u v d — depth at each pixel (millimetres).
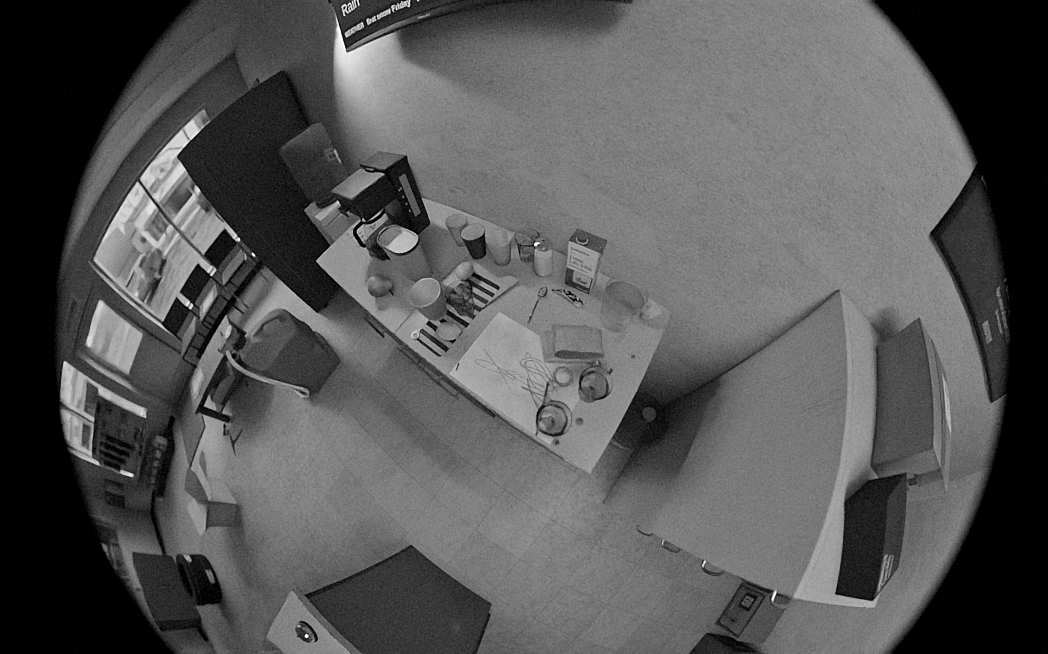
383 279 819
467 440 1494
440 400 1604
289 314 1374
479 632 738
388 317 825
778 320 541
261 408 1548
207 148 466
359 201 676
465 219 893
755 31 126
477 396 705
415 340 784
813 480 239
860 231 231
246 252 1983
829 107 136
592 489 1349
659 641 824
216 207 725
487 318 809
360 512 1267
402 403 1596
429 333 791
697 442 768
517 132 599
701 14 157
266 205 1058
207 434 1368
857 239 246
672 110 354
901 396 156
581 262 728
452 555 1183
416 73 529
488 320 806
